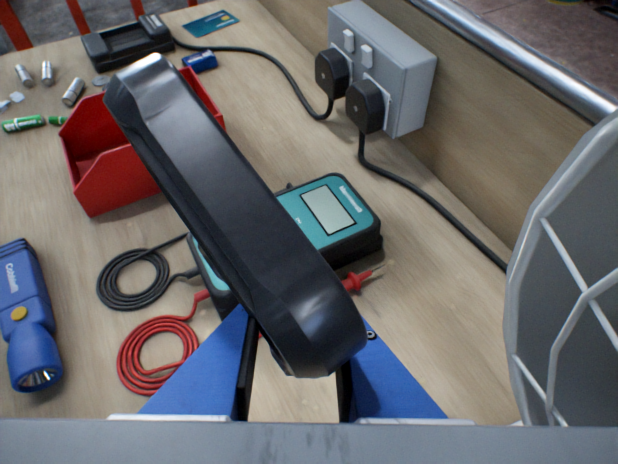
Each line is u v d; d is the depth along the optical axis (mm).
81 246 463
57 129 587
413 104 458
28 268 416
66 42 730
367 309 407
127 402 361
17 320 382
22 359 350
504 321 167
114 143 558
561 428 65
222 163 82
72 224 483
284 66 665
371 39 453
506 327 167
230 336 112
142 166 472
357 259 438
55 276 441
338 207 431
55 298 425
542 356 177
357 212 428
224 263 81
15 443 60
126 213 490
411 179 510
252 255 77
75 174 498
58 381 374
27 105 623
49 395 367
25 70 659
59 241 469
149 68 88
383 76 450
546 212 127
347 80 507
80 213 492
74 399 364
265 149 550
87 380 374
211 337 111
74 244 465
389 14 472
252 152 547
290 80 631
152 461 58
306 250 78
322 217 424
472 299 411
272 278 76
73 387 370
